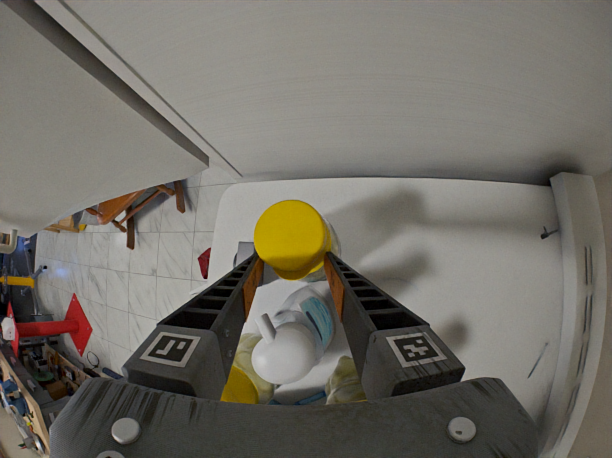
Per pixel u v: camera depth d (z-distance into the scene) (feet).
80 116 0.507
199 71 0.528
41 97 0.351
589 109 0.348
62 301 5.295
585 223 0.650
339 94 0.642
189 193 4.865
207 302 0.291
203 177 4.868
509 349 0.751
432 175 1.178
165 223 4.856
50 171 0.600
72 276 5.316
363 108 0.700
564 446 0.394
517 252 0.824
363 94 0.632
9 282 4.443
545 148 0.679
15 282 4.734
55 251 5.732
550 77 0.340
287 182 1.069
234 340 0.282
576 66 0.246
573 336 0.580
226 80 0.577
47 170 0.586
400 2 0.312
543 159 0.769
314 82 0.596
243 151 1.017
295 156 1.068
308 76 0.572
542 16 0.190
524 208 0.846
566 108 0.411
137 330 4.558
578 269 0.632
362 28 0.399
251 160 1.109
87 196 0.868
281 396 0.905
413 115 0.701
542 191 0.833
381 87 0.592
